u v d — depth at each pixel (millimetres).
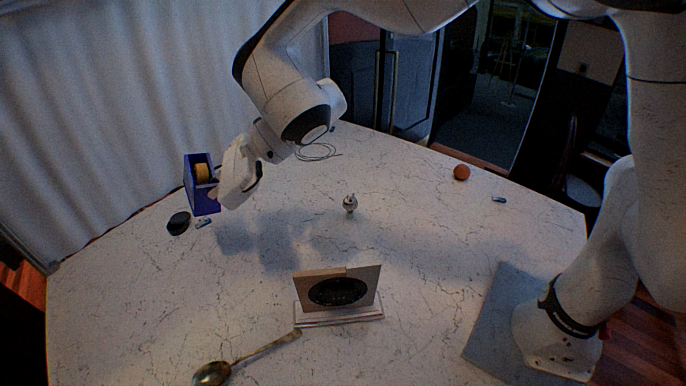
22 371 502
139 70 579
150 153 712
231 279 541
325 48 1065
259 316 469
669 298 112
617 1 80
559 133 1476
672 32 79
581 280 251
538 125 1579
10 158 356
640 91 128
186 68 691
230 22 726
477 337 389
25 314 545
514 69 5683
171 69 655
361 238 637
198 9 618
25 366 514
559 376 287
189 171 478
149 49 564
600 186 1364
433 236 628
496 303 439
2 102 309
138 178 709
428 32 212
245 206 752
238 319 461
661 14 78
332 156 975
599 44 982
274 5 813
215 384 344
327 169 901
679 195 112
